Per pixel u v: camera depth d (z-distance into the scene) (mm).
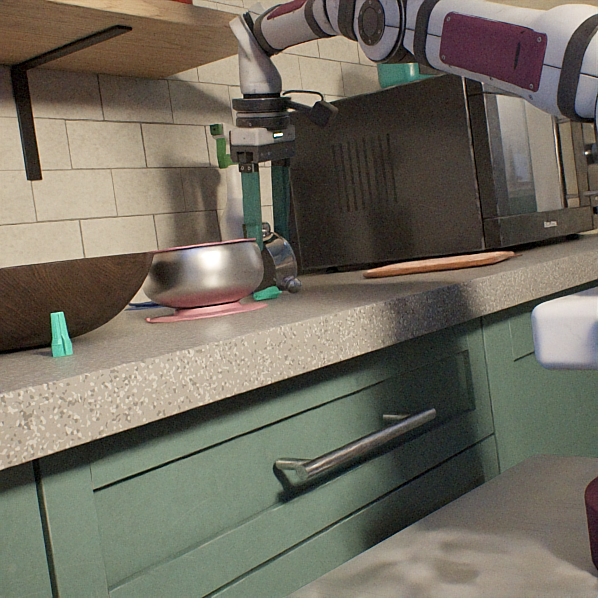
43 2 969
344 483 774
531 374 1119
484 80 679
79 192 1317
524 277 1007
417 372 900
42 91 1278
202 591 630
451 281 921
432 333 914
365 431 819
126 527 590
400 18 743
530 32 614
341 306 774
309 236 1583
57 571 536
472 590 565
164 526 617
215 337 635
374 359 826
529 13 634
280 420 724
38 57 1196
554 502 716
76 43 1146
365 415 821
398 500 841
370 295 867
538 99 618
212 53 1317
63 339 639
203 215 1523
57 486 540
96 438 517
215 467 661
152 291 874
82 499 554
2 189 1214
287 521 710
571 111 591
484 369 1000
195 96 1528
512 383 1055
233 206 1353
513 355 1064
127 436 586
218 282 855
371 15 762
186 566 620
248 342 628
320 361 693
